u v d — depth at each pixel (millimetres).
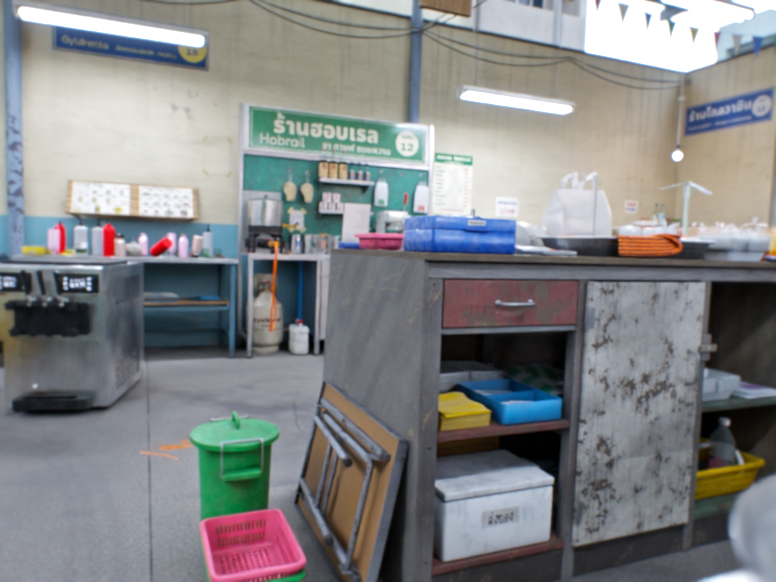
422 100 5872
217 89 5112
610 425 1655
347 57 5537
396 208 5714
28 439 2674
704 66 6932
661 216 7081
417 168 5743
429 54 5860
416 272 1433
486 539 1555
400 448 1464
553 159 6548
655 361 1702
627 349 1656
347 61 5540
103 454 2517
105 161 4822
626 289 1635
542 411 1595
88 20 3914
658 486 1750
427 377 1430
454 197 6104
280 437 2810
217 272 5243
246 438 1717
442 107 5965
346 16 5500
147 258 4343
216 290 5253
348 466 1573
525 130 6373
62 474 2292
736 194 6571
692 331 1750
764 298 2114
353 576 1514
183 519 1954
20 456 2465
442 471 1646
